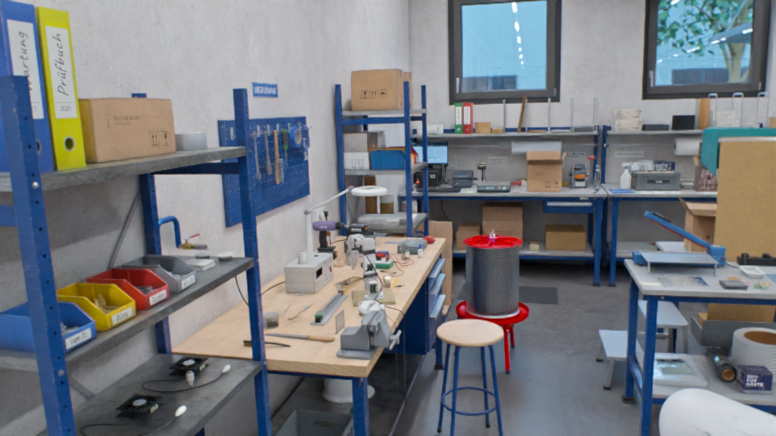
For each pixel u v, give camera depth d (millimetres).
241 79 2693
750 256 3183
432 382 3786
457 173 6210
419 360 3645
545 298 5352
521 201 6502
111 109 1377
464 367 3991
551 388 3652
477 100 6546
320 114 3729
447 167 6570
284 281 2986
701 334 3463
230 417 2628
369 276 2663
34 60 1120
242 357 2083
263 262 2946
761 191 3283
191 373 1807
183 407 1653
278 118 3052
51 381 1107
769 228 3301
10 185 1091
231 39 2596
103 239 1822
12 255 1492
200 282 1658
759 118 5821
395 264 3177
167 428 1575
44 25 1142
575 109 6203
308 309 2569
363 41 4676
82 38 1720
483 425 3250
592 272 6154
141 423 1604
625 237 6320
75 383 1699
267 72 2962
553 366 3961
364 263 2659
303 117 3393
